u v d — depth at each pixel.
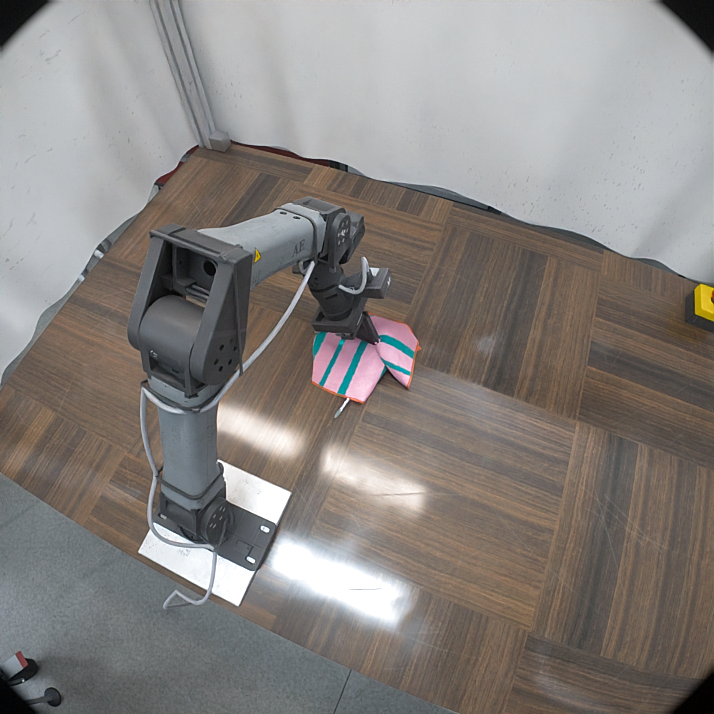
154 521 0.610
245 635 1.165
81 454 0.677
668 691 0.499
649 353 0.751
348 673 1.119
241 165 0.993
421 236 0.882
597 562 0.594
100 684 1.087
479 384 0.728
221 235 0.359
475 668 0.536
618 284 0.823
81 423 0.702
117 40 0.699
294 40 0.746
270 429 0.695
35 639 1.133
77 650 1.128
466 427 0.693
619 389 0.720
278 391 0.726
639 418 0.695
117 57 0.719
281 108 0.912
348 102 0.837
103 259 0.868
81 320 0.799
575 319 0.786
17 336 0.747
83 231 0.835
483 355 0.753
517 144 0.767
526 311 0.795
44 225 0.731
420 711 1.070
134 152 0.872
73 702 1.053
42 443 0.685
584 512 0.628
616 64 0.571
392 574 0.595
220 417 0.706
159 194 0.955
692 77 0.528
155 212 0.928
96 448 0.682
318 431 0.693
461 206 0.921
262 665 1.128
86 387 0.733
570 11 0.535
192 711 1.066
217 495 0.513
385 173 0.940
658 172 0.684
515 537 0.614
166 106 0.900
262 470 0.665
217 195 0.947
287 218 0.450
